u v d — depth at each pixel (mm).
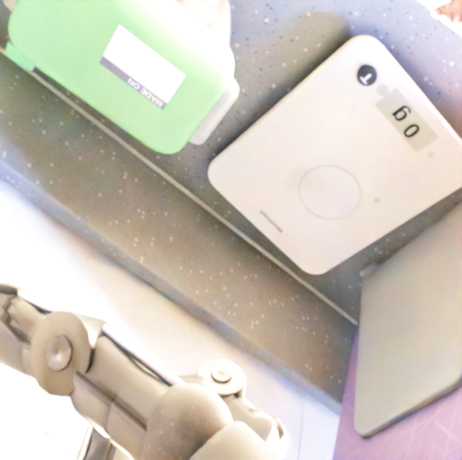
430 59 627
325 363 810
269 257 820
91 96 622
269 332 776
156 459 134
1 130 669
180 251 745
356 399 722
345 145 679
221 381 170
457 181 682
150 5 554
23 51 604
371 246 784
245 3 625
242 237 807
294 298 821
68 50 596
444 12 570
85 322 145
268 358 770
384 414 675
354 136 671
